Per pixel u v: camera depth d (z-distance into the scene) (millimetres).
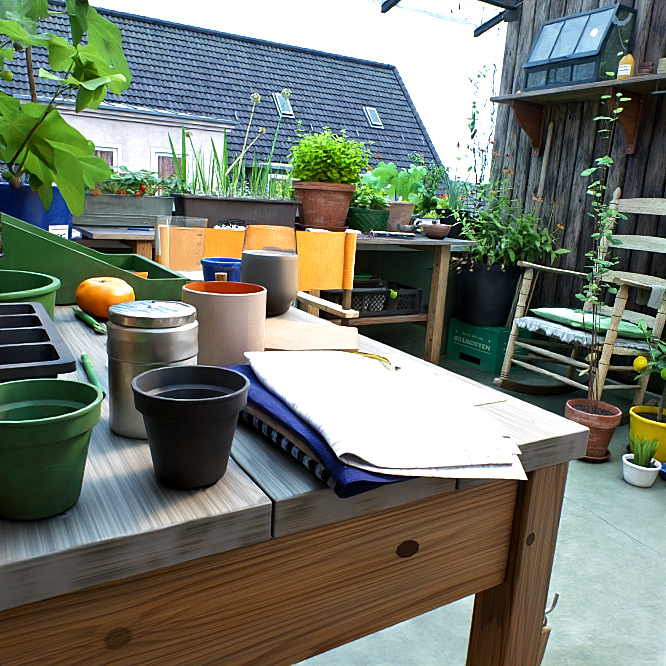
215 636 365
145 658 343
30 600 285
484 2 3642
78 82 1645
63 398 345
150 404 328
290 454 407
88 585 298
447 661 1306
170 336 404
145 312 405
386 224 3261
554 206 3594
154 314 401
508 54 3813
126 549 304
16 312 583
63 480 307
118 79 1673
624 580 1636
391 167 3321
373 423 408
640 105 3074
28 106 1893
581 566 1688
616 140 3225
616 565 1704
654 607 1531
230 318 545
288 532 356
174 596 344
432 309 3240
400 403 454
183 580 345
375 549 419
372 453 371
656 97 3033
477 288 3543
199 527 323
